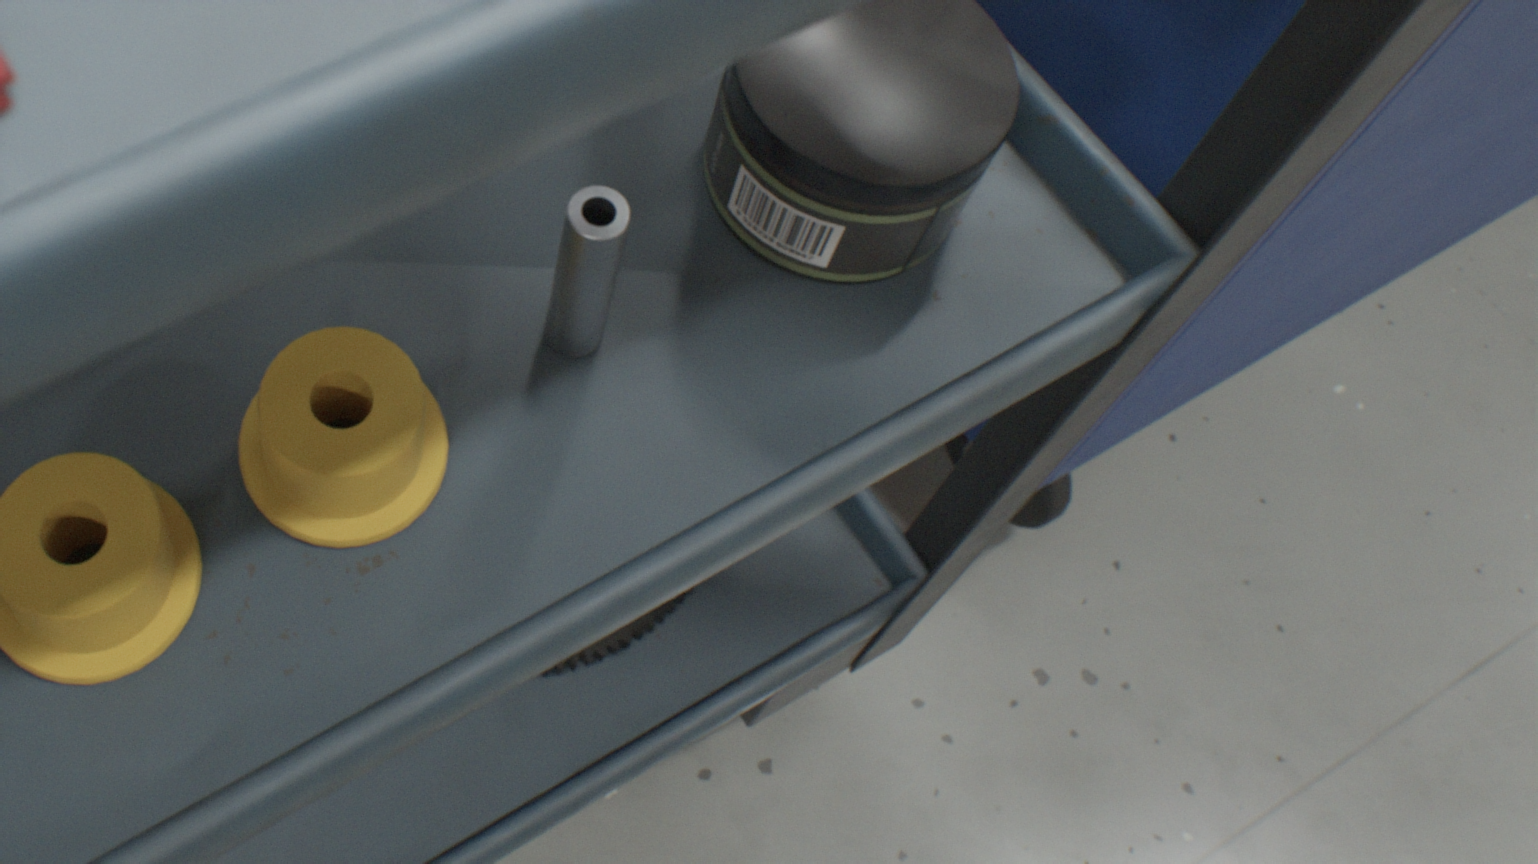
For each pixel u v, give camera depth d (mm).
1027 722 1060
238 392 599
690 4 240
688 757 1045
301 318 616
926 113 577
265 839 848
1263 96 550
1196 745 1053
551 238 636
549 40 228
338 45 261
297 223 231
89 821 517
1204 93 708
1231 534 1131
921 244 607
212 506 575
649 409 597
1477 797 1038
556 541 569
